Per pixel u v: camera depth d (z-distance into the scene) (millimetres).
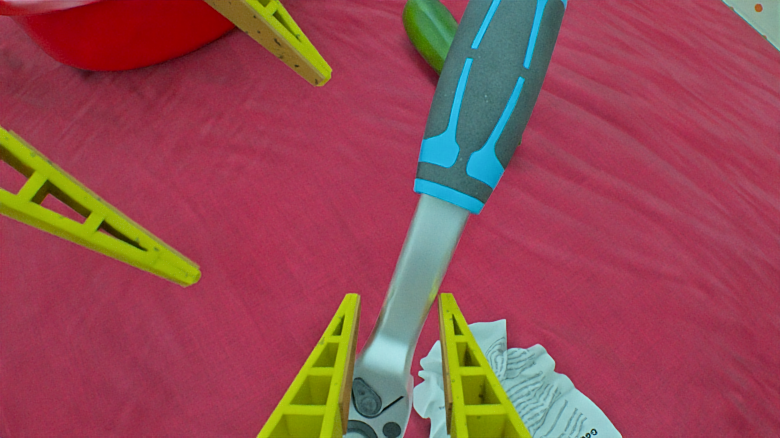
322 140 433
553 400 327
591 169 433
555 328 362
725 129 470
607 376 346
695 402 337
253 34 138
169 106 445
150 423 314
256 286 366
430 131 145
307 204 402
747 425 328
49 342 334
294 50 138
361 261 380
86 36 390
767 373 348
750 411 333
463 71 139
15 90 452
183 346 341
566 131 452
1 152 88
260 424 320
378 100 457
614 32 529
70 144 420
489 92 137
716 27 556
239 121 439
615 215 411
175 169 412
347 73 472
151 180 406
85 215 100
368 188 412
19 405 309
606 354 354
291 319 356
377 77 471
